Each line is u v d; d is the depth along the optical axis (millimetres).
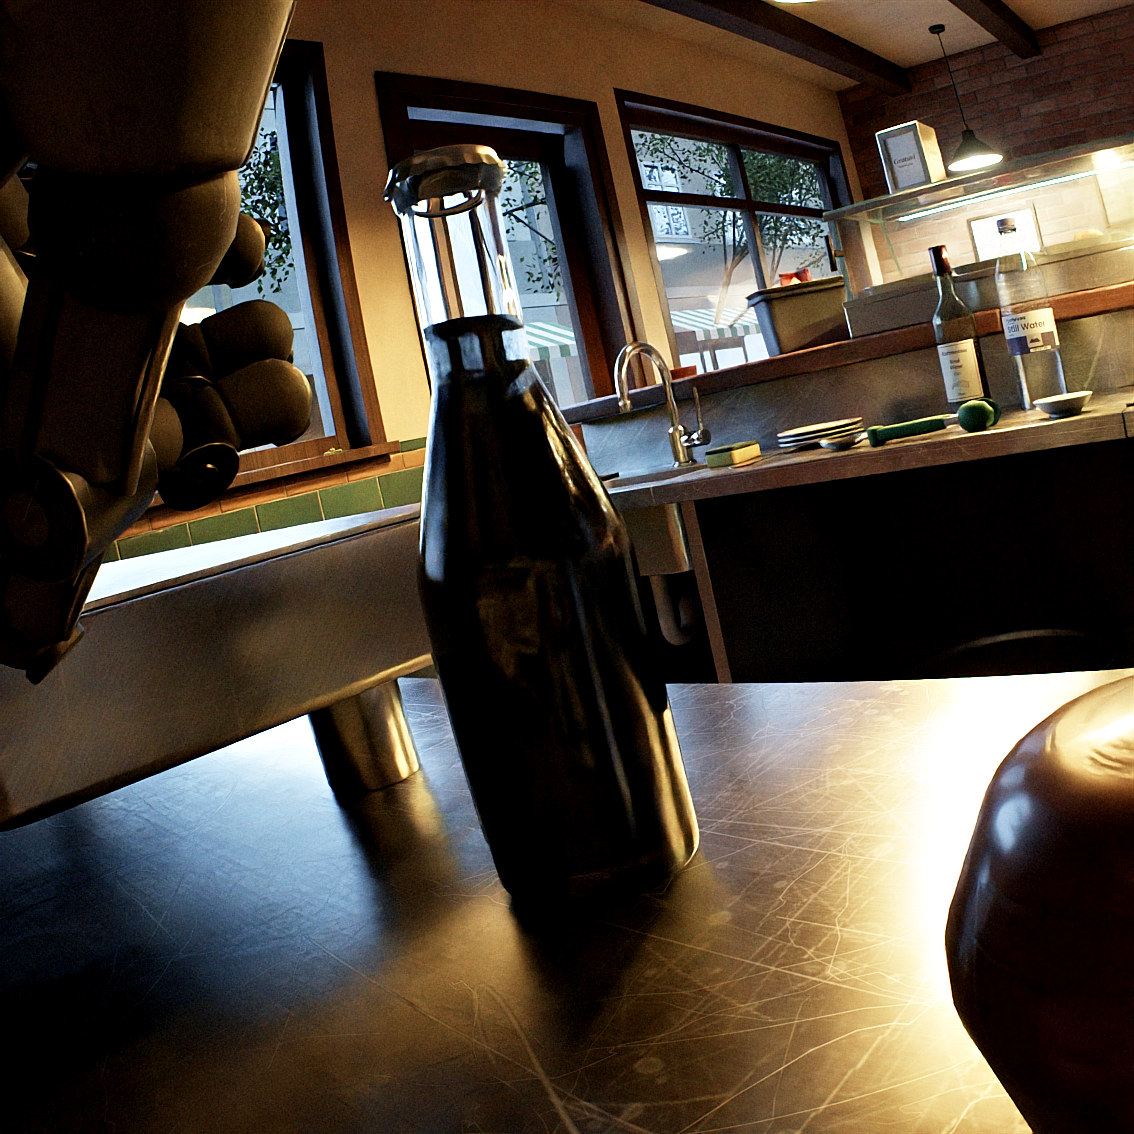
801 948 187
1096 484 1683
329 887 257
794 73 4884
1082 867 51
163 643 250
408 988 194
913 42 4610
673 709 379
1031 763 62
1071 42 4476
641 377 3556
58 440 84
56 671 221
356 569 311
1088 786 55
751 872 227
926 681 343
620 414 2301
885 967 172
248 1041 175
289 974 205
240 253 151
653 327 3654
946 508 1873
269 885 263
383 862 272
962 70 4879
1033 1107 53
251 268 154
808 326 1965
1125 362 1604
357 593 310
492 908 232
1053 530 1750
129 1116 153
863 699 340
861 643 2031
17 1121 159
